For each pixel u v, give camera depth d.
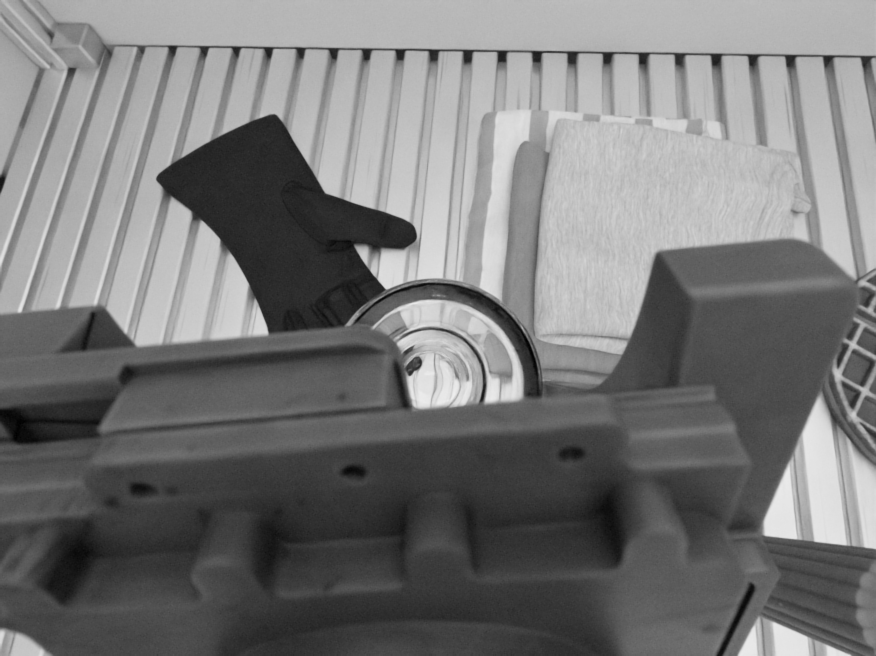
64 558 0.055
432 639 0.056
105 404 0.064
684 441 0.054
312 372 0.058
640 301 0.390
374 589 0.054
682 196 0.415
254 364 0.061
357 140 0.495
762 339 0.066
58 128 0.504
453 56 0.502
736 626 0.099
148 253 0.463
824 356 0.068
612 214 0.416
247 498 0.053
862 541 0.364
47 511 0.055
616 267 0.396
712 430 0.054
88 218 0.478
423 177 0.480
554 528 0.057
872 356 0.382
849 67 0.474
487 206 0.441
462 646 0.056
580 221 0.412
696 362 0.068
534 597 0.055
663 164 0.428
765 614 0.323
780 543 0.319
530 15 0.462
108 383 0.059
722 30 0.462
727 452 0.052
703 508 0.056
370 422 0.050
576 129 0.432
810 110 0.463
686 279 0.064
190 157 0.473
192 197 0.464
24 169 0.492
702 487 0.054
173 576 0.057
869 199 0.436
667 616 0.059
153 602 0.055
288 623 0.057
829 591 0.249
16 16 0.466
